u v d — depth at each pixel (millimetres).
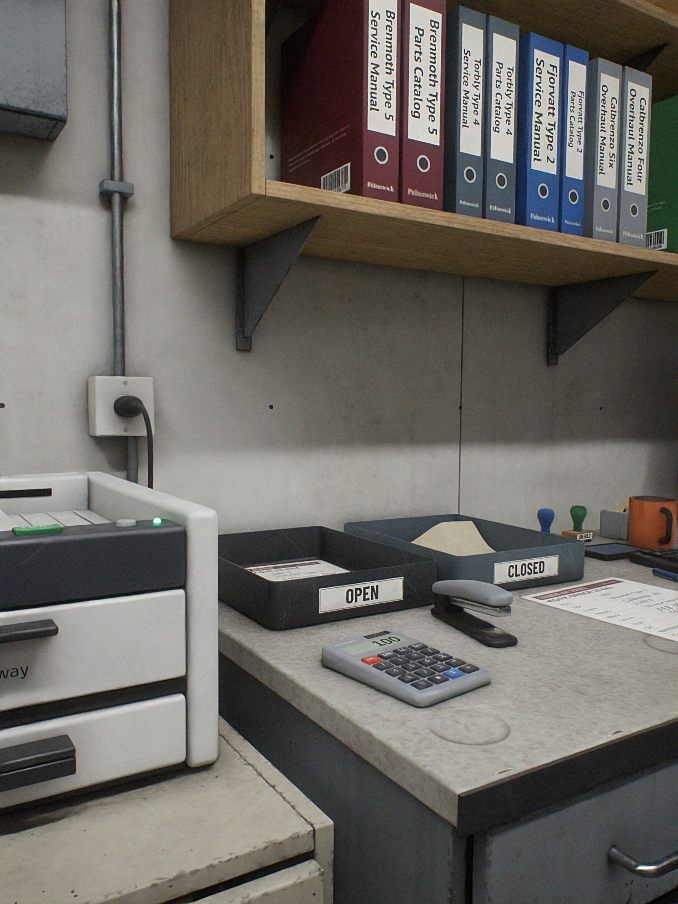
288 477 1241
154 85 1082
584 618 930
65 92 928
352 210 936
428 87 1005
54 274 1028
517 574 1061
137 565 607
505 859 540
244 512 1203
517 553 1059
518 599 1018
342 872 671
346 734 638
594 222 1197
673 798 644
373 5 955
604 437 1652
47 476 903
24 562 561
